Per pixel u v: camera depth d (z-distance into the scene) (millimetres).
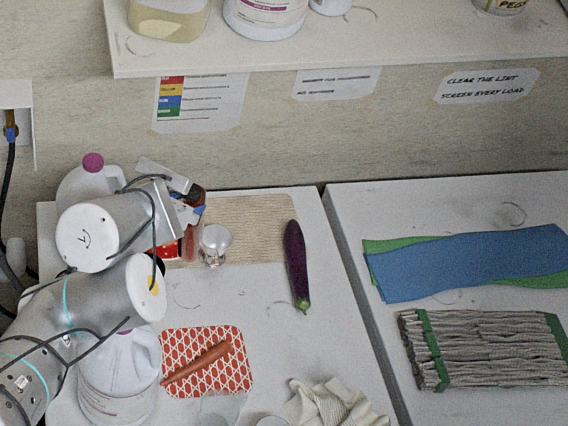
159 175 1195
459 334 1611
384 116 1957
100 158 1581
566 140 2085
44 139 1922
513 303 1708
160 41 1471
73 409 1544
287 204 1878
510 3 1486
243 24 1454
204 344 1636
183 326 1666
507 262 1760
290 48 1460
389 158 2083
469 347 1592
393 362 1615
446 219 1858
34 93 1803
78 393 1530
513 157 2122
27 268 2308
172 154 2002
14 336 1030
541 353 1585
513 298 1717
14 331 1047
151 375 1402
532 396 1568
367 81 1857
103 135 1928
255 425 1525
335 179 2133
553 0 1561
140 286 1080
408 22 1513
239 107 1889
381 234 1828
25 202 2102
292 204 1878
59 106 1841
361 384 1583
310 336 1653
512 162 2138
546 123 2026
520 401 1561
